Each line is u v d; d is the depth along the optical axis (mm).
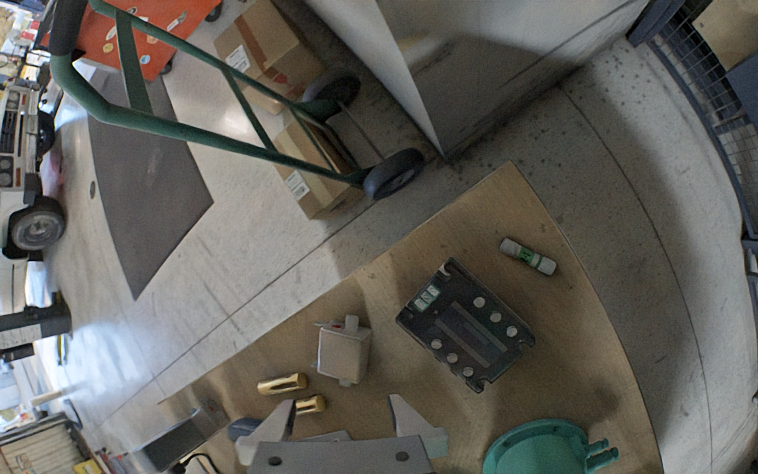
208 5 1338
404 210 1255
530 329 253
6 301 1967
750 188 715
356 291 309
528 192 259
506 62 582
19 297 2199
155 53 1375
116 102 1920
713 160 809
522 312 263
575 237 1059
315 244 1375
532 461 214
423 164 1095
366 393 311
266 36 1087
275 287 1447
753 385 632
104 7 313
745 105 417
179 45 526
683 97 843
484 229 272
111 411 2282
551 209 1086
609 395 234
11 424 2748
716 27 389
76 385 2687
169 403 424
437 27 349
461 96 628
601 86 985
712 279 830
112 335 2039
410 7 288
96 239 2043
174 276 1678
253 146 541
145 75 1455
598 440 234
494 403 271
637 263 974
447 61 451
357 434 316
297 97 1376
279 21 1068
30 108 1707
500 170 266
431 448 143
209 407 367
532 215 259
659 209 933
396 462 114
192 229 1608
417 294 267
